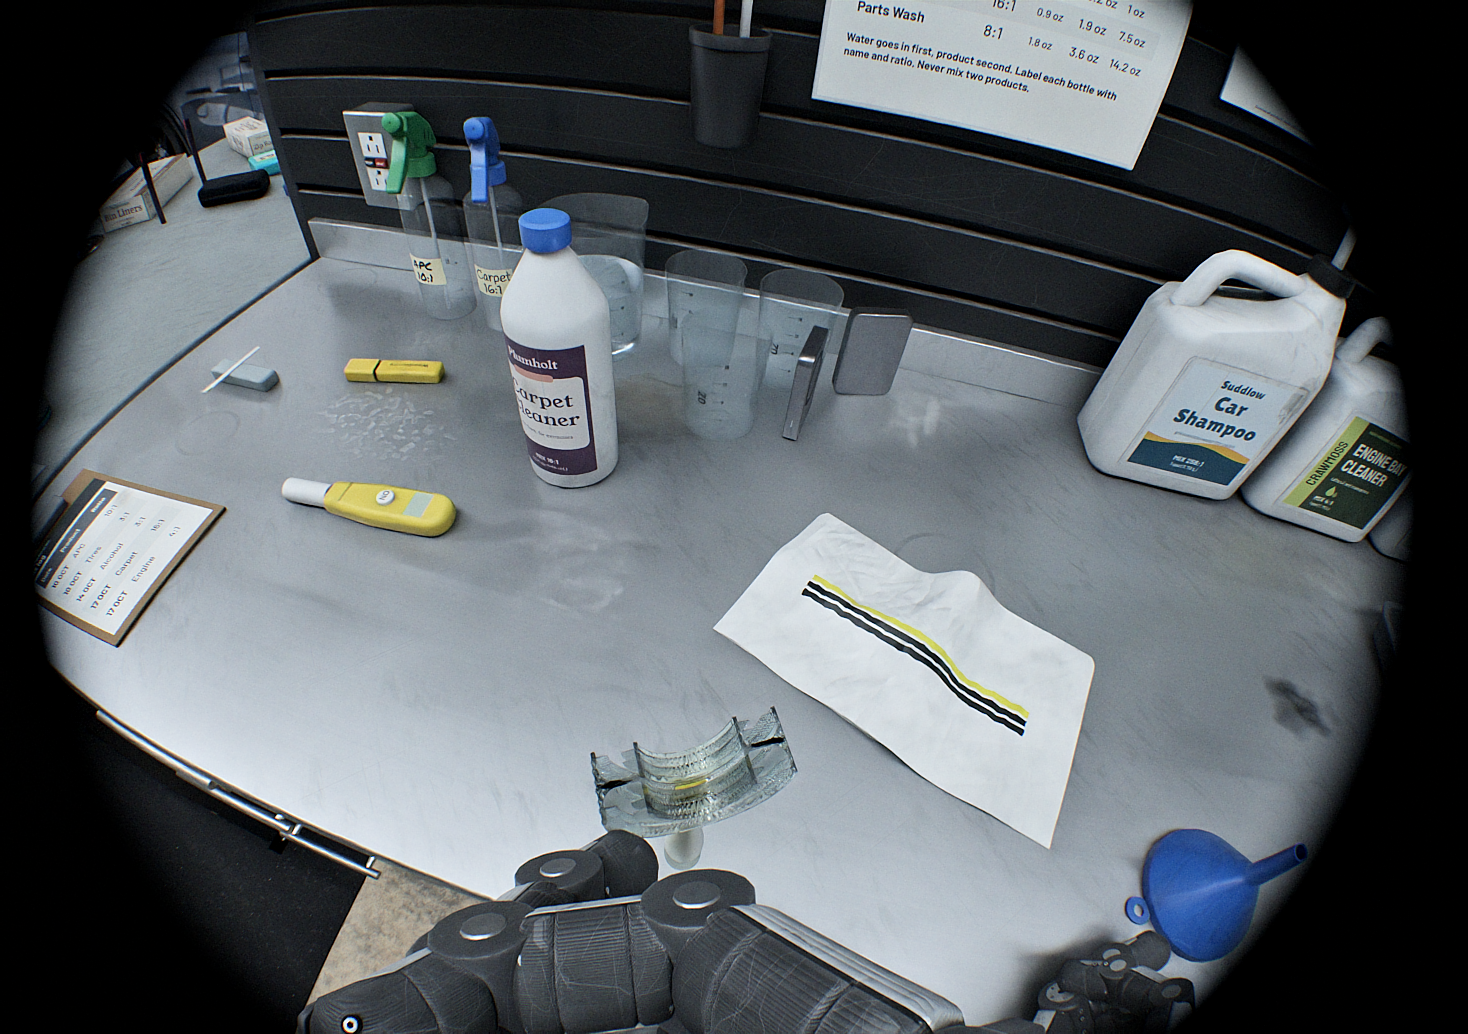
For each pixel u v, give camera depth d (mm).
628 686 423
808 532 525
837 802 380
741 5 500
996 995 307
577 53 561
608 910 109
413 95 624
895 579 501
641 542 509
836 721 417
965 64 485
